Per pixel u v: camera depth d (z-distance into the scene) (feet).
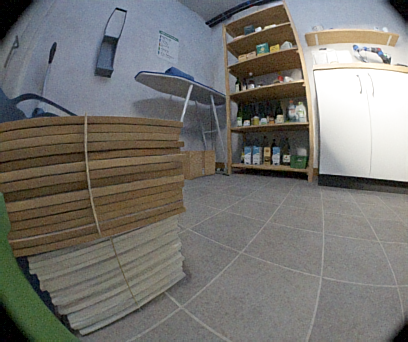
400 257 0.438
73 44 1.974
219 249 1.155
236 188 3.184
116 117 0.433
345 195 2.154
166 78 3.363
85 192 0.368
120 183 0.478
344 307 0.389
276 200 2.293
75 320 0.270
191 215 1.863
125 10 2.487
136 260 0.576
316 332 0.328
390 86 1.316
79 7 1.482
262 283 0.749
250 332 0.432
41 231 0.253
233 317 0.533
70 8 1.274
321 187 2.864
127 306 0.509
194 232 1.443
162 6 3.627
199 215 1.862
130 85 3.645
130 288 0.527
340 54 2.290
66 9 1.192
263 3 3.843
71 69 2.208
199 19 5.284
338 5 1.969
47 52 1.479
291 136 4.762
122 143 0.456
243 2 4.177
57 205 0.299
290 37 3.503
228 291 0.716
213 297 0.675
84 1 1.469
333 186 2.796
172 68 3.474
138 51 3.557
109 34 2.657
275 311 0.529
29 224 0.220
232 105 6.157
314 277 0.694
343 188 2.611
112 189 0.437
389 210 1.184
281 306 0.552
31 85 1.464
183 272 0.885
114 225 0.440
